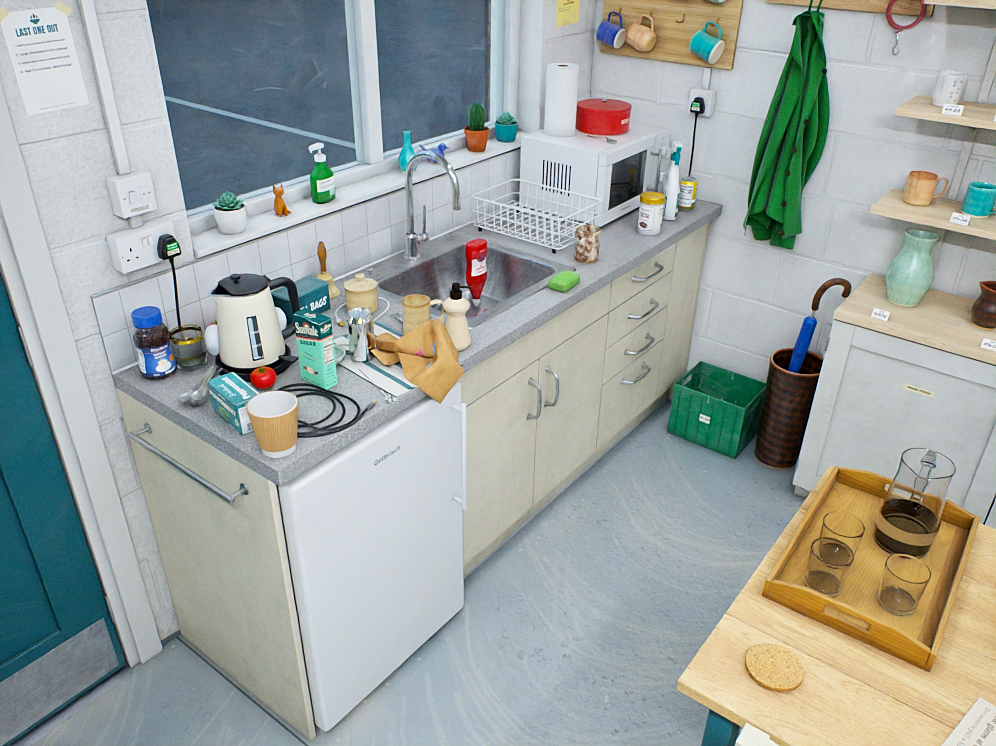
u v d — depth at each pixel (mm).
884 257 2827
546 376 2519
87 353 1913
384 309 2296
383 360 2011
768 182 2797
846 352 2651
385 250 2597
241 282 1901
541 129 2976
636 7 2993
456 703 2251
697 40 2828
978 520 1750
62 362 1856
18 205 1671
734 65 2878
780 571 1645
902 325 2527
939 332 2490
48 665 2120
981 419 2482
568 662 2376
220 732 2162
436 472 2126
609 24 3023
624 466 3190
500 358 2271
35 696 2119
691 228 2944
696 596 2607
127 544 2164
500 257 2689
